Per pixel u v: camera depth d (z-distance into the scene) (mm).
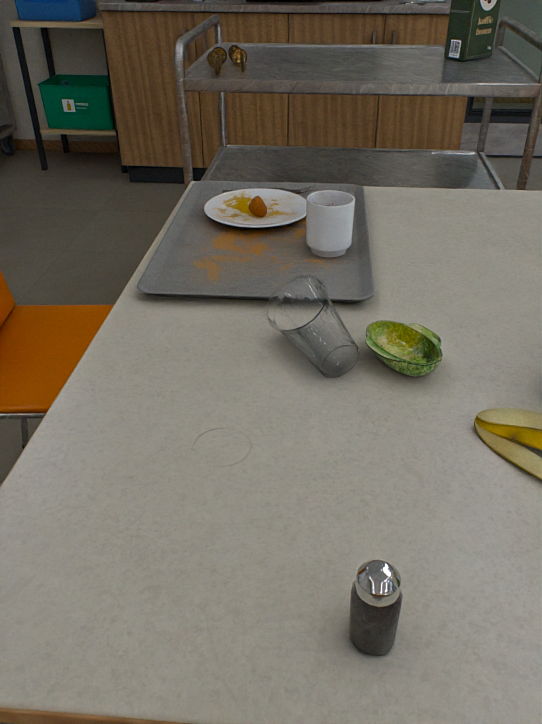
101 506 658
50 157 4142
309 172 2056
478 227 1263
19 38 3532
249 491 675
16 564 599
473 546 616
